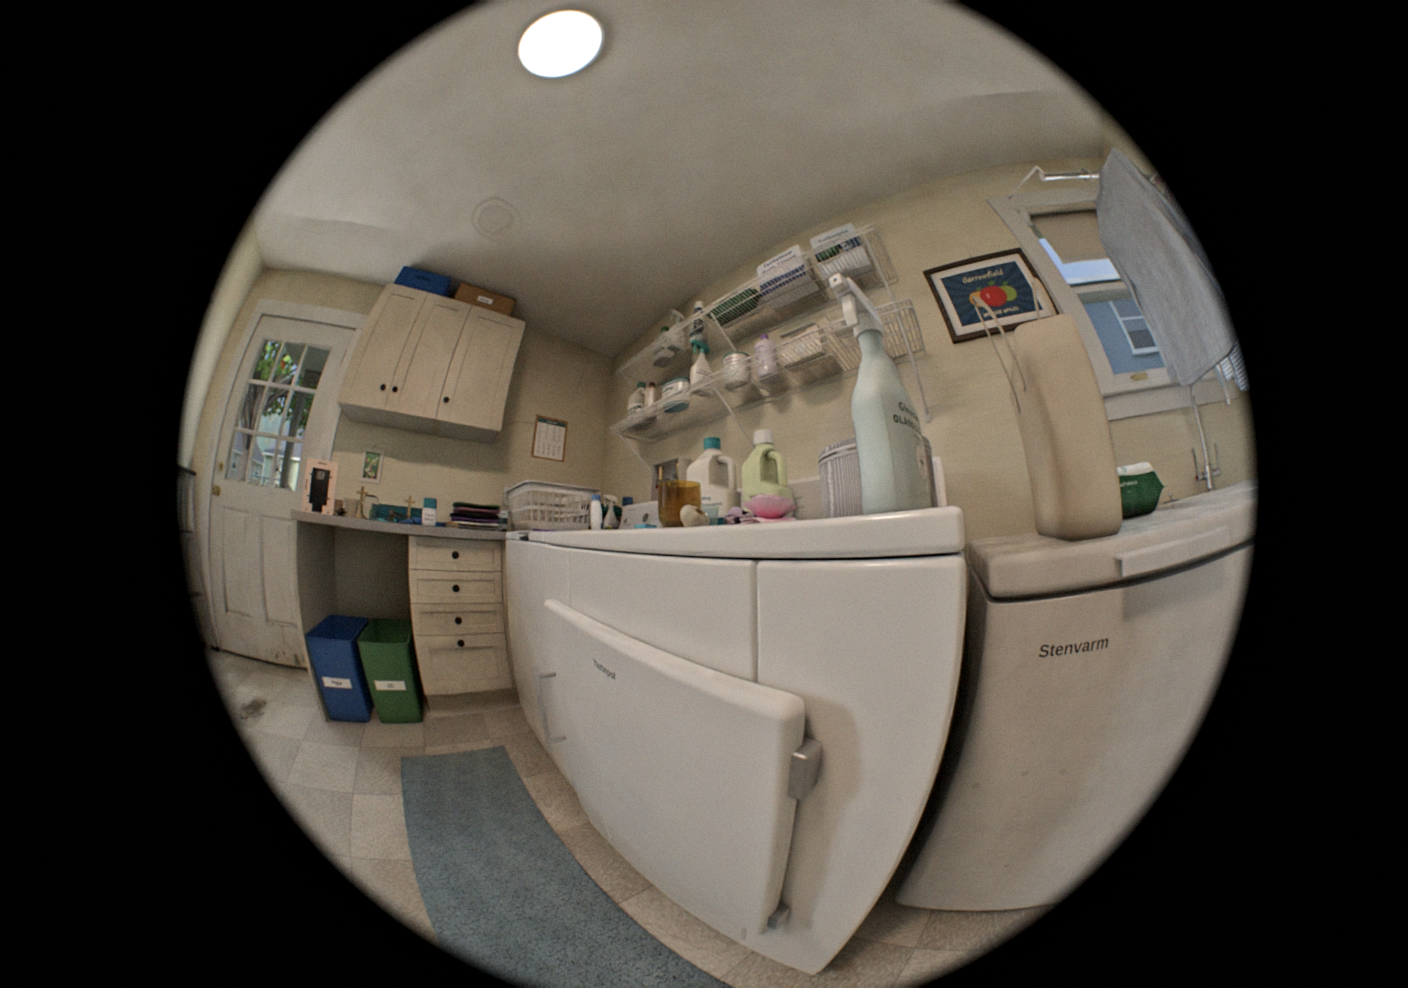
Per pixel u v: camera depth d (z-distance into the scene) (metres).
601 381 2.324
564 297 1.639
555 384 2.015
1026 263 0.538
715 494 0.843
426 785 0.374
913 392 0.883
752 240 1.323
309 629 0.407
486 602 1.071
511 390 1.756
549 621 0.478
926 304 0.844
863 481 0.257
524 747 0.798
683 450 1.627
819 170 0.860
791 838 0.169
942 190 0.723
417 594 0.838
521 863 0.266
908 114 0.457
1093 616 0.170
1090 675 0.147
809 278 1.004
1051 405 0.268
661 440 1.772
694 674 0.241
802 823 0.169
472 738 0.734
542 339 1.941
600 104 0.509
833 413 1.084
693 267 1.522
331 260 0.504
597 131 0.634
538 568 0.741
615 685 0.313
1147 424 0.289
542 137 0.586
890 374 0.269
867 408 0.253
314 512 0.519
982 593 0.345
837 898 0.107
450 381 1.209
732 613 0.260
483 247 1.068
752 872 0.146
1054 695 0.179
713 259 1.464
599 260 1.389
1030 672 0.217
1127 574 0.129
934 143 0.547
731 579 0.266
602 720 0.333
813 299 1.118
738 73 0.428
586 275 1.488
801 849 0.158
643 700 0.275
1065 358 0.240
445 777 0.457
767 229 1.244
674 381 1.370
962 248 0.718
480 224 0.916
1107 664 0.131
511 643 1.021
